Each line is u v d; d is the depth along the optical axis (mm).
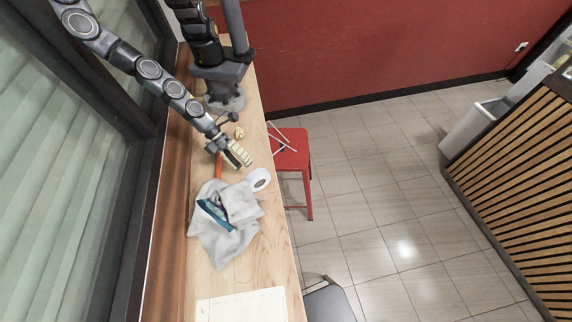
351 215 1530
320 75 1770
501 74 2260
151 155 629
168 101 475
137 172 589
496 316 1190
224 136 526
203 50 627
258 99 863
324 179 1697
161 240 536
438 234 1441
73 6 357
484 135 1267
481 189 1345
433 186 1636
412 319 1194
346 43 1585
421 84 2127
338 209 1557
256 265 527
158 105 748
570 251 986
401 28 1583
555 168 970
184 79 899
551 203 1010
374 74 1888
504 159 1175
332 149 1857
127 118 585
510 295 1242
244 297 490
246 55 685
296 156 1033
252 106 841
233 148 527
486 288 1264
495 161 1235
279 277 511
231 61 689
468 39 1800
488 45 1902
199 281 511
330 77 1809
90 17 368
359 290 1277
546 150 997
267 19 1334
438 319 1191
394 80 2001
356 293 1270
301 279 1319
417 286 1280
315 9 1347
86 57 452
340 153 1832
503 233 1275
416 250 1390
